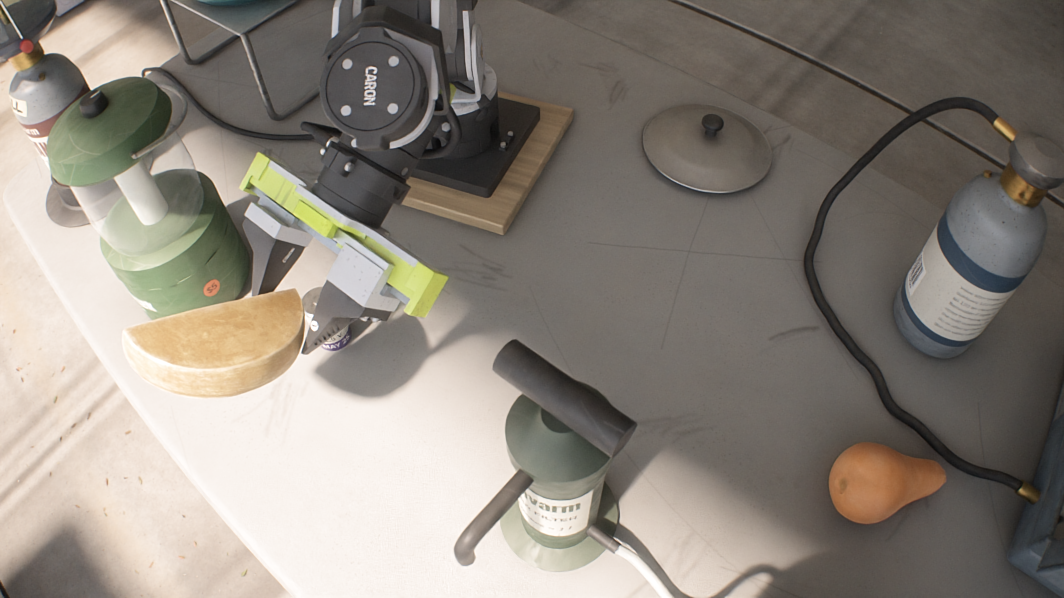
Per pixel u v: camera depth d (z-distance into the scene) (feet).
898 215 2.321
